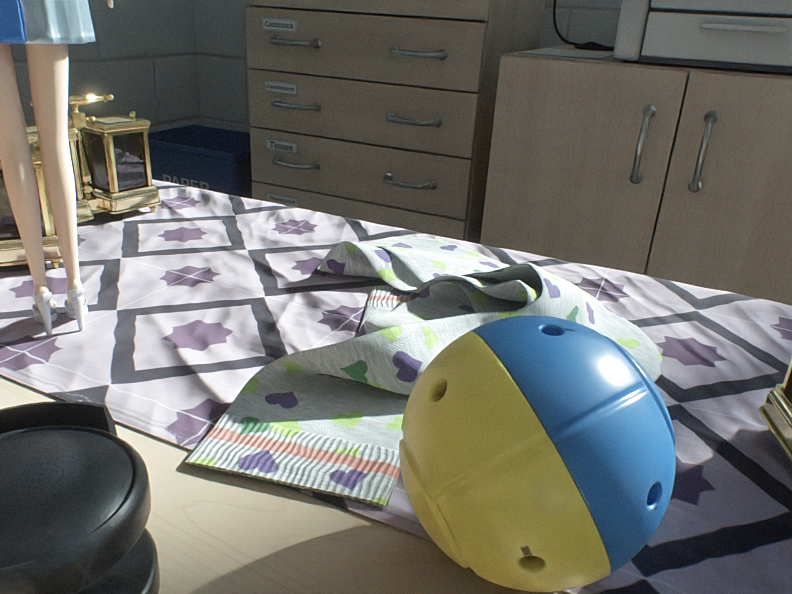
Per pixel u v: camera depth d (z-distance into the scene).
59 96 0.283
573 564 0.163
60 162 0.293
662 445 0.168
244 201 0.534
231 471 0.234
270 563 0.200
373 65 1.450
